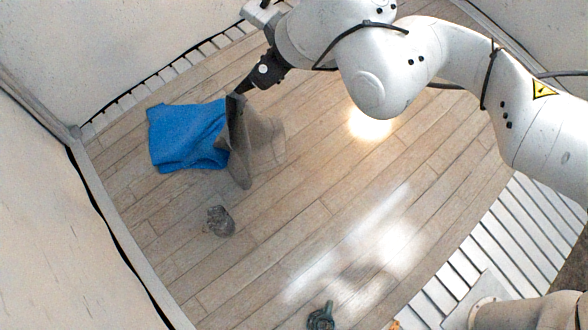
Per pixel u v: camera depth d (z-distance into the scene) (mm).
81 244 547
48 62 641
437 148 856
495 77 287
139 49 830
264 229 765
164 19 815
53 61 651
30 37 563
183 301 694
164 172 804
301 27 331
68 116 802
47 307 317
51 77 676
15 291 281
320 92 915
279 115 883
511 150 242
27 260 332
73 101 784
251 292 708
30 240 369
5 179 396
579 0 786
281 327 679
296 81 928
